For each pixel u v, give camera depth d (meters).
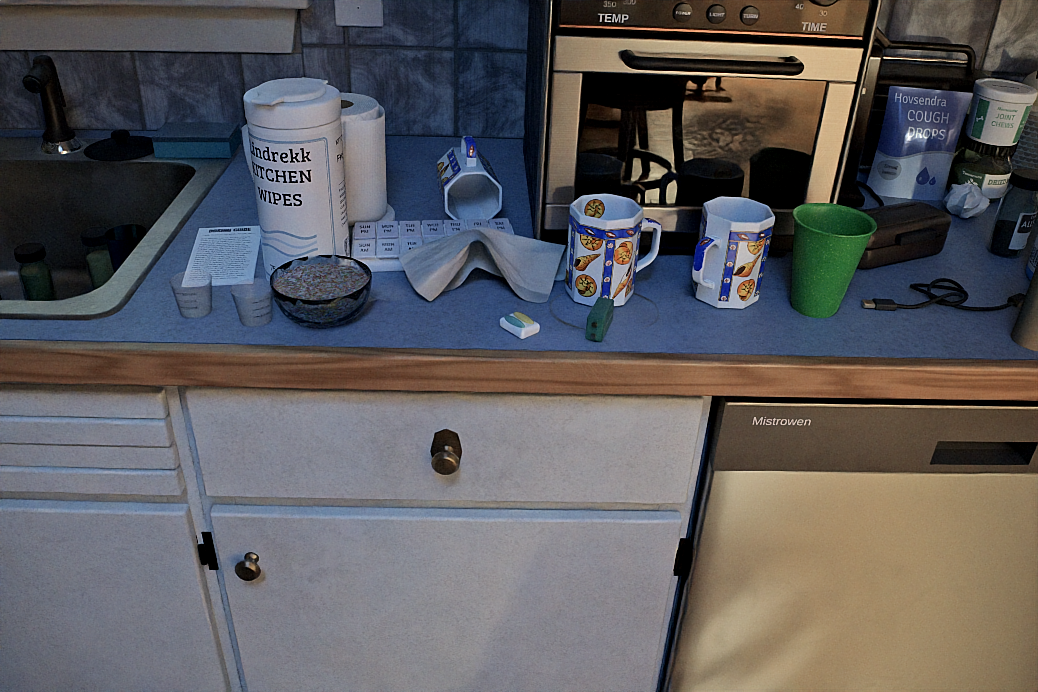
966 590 1.053
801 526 0.991
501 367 0.843
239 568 0.975
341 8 1.270
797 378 0.858
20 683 1.115
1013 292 1.002
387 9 1.278
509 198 1.179
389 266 0.980
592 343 0.868
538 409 0.900
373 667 1.107
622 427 0.915
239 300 0.915
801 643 1.096
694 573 1.029
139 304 0.900
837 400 0.906
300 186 0.868
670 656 1.127
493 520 0.980
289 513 0.973
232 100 1.343
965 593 1.056
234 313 0.892
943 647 1.109
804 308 0.927
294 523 0.975
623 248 0.894
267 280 0.948
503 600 1.047
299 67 1.319
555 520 0.982
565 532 0.991
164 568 1.008
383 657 1.097
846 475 0.952
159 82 1.325
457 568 1.017
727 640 1.092
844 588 1.045
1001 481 0.962
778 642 1.094
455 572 1.020
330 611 1.051
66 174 1.248
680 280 0.992
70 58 1.301
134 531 0.977
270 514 0.971
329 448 0.921
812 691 1.148
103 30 1.275
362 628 1.068
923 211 1.069
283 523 0.975
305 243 0.900
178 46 1.291
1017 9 1.294
